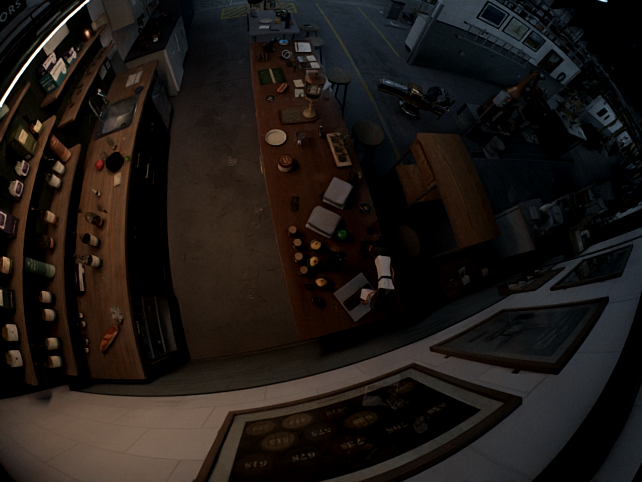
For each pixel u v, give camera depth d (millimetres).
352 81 3278
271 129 1673
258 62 1873
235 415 689
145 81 1660
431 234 2765
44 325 700
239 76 2958
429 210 2707
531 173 3630
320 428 549
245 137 2681
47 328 721
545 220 2117
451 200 1748
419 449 353
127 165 1425
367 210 1615
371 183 2798
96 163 1299
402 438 414
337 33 3702
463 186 1817
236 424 617
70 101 973
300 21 3682
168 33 1948
